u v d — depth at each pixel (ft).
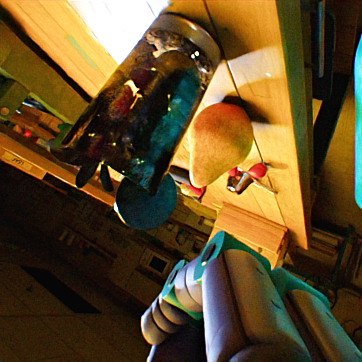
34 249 16.608
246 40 0.783
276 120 1.081
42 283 12.442
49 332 8.912
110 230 17.949
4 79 2.527
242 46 0.811
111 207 18.714
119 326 12.242
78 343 9.167
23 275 12.148
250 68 0.882
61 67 1.689
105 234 17.192
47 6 1.121
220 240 0.259
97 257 17.362
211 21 0.789
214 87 1.080
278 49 0.757
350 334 12.374
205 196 3.293
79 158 0.724
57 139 1.852
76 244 18.160
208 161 1.026
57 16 1.156
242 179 1.789
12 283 10.848
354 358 0.174
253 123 1.188
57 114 1.805
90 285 15.627
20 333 8.049
